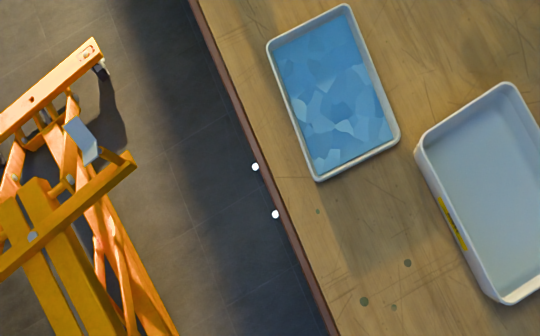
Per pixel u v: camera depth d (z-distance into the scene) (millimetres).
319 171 631
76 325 1035
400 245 617
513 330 592
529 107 623
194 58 1589
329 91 643
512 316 594
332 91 643
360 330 609
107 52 1621
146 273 1390
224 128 1550
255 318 1468
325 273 622
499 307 597
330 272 621
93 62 1505
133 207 1546
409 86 641
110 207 1350
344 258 622
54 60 1635
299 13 668
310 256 626
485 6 645
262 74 662
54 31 1649
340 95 641
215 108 1561
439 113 633
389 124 633
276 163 645
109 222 1460
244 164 1530
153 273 1514
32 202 1078
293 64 653
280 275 1476
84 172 1502
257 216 1505
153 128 1573
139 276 1440
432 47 645
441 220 616
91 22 1640
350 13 642
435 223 616
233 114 1553
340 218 628
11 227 1076
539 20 636
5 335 1534
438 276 608
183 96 1577
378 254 618
